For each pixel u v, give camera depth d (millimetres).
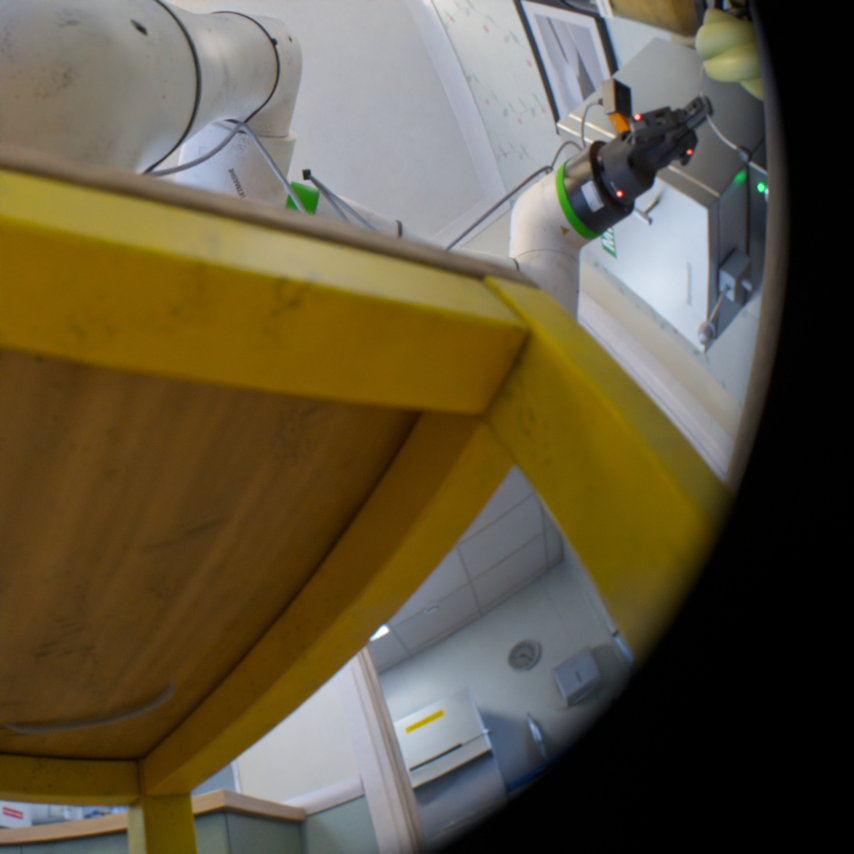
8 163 168
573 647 2596
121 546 226
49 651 259
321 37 1885
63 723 298
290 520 223
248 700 242
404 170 2057
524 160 1738
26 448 205
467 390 159
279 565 235
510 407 154
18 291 144
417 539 186
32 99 301
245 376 154
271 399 199
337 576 218
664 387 1086
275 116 661
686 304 614
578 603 2836
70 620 247
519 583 3255
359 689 1128
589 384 125
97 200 161
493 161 1978
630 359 1240
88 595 239
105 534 223
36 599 240
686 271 591
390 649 3424
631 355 1242
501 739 2435
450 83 1915
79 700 283
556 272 603
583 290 1543
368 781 892
